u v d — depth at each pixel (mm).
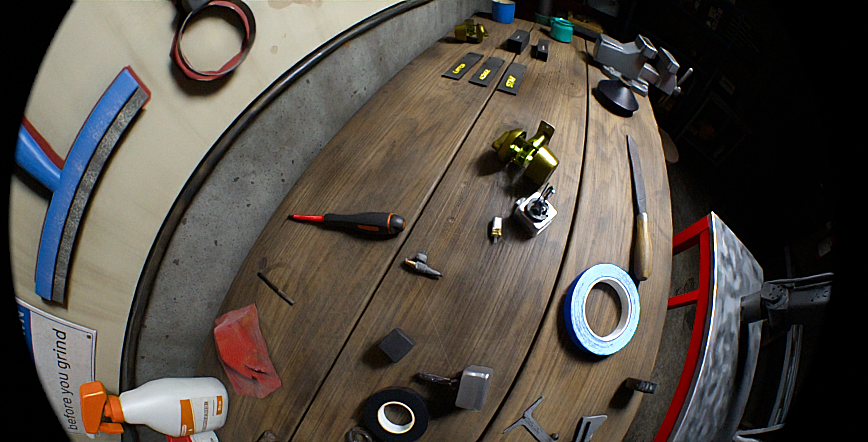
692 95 1014
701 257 239
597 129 360
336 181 363
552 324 241
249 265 317
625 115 371
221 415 192
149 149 122
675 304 466
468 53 504
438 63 489
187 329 230
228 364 209
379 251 306
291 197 362
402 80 468
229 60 165
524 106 397
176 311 208
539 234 291
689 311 818
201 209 227
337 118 405
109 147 69
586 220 290
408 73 480
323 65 312
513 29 580
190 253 224
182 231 205
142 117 100
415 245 304
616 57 392
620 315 228
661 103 428
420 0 377
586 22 614
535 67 461
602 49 402
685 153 1324
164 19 64
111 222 93
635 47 342
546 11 722
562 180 321
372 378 238
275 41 203
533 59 480
